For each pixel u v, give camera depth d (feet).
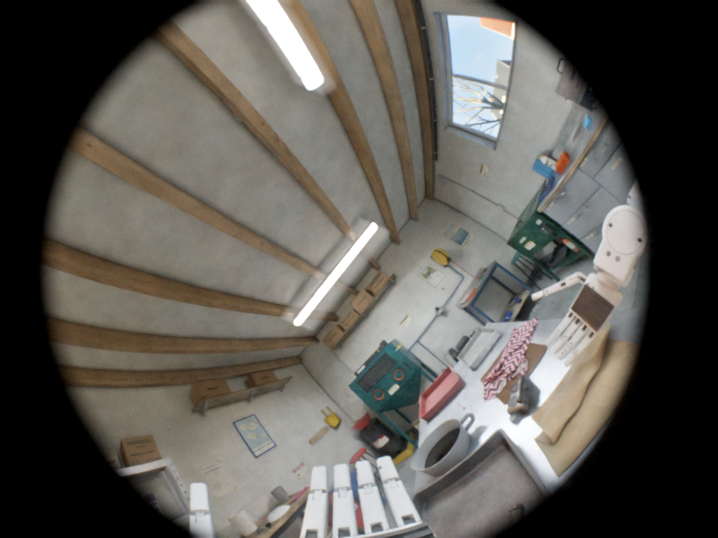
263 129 2.707
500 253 8.501
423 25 2.425
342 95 3.191
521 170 4.691
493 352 2.248
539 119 2.736
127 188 1.791
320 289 7.243
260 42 1.760
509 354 1.636
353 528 0.165
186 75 1.447
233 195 3.514
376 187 6.436
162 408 3.225
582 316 0.575
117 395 2.279
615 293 0.380
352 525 0.174
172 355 4.214
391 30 2.738
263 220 4.471
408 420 7.764
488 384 1.706
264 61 2.087
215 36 1.245
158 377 3.766
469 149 5.892
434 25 2.326
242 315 5.802
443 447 1.366
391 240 11.181
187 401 4.120
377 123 4.950
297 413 7.230
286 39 1.599
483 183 6.827
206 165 2.725
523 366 1.280
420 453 1.476
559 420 0.491
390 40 2.989
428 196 10.858
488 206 7.735
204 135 2.356
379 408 7.128
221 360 6.166
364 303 9.970
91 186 1.225
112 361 2.512
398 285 10.369
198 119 2.098
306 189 4.728
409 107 5.308
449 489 0.801
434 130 6.173
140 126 1.437
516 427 0.834
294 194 4.678
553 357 0.973
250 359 7.661
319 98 3.339
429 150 7.388
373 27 2.270
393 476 0.317
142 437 1.713
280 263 5.811
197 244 3.471
